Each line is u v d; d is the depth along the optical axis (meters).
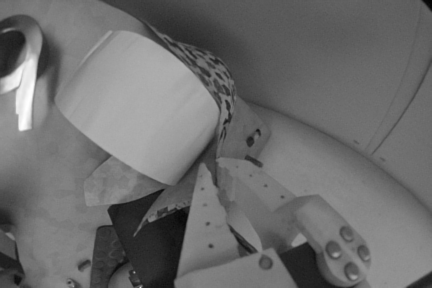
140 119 0.064
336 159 0.265
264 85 0.244
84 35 0.076
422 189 0.112
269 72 0.191
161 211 0.149
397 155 0.127
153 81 0.059
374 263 0.194
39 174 0.114
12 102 0.064
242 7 0.089
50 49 0.064
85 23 0.069
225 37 0.153
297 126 0.318
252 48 0.153
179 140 0.080
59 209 0.146
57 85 0.088
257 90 0.283
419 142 0.073
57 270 0.177
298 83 0.174
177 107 0.069
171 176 0.093
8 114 0.066
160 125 0.069
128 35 0.052
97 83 0.054
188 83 0.066
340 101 0.145
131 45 0.053
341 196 0.256
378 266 0.187
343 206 0.252
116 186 0.183
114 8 0.073
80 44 0.079
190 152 0.092
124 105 0.059
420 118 0.054
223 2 0.090
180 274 0.051
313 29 0.074
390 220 0.184
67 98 0.055
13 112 0.069
